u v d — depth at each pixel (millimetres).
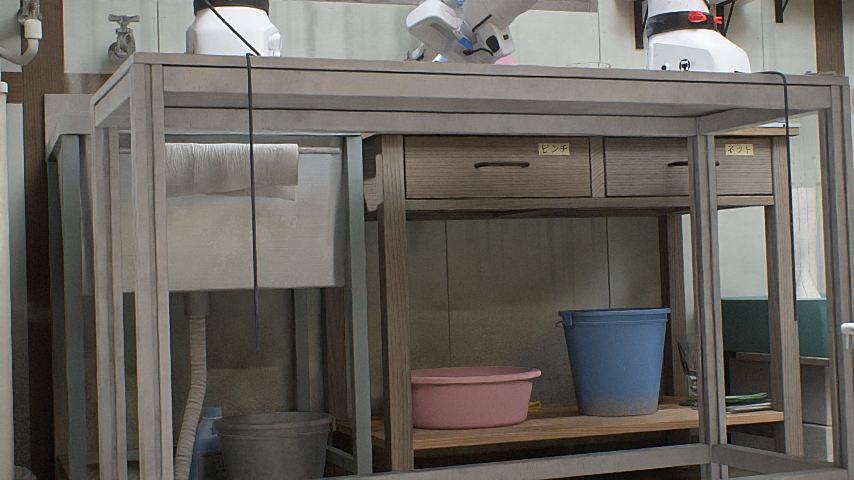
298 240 2464
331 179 2487
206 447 2765
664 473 3155
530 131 2480
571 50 3251
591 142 2671
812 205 3049
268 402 2958
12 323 2787
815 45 3490
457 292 3124
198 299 2647
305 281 2468
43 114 2823
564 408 3035
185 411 2624
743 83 2187
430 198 2557
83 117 2320
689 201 2741
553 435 2614
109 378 2164
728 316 3170
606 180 2678
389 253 2513
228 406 2927
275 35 2017
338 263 2498
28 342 2795
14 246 2795
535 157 2626
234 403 2936
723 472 2607
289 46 3013
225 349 2934
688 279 3332
